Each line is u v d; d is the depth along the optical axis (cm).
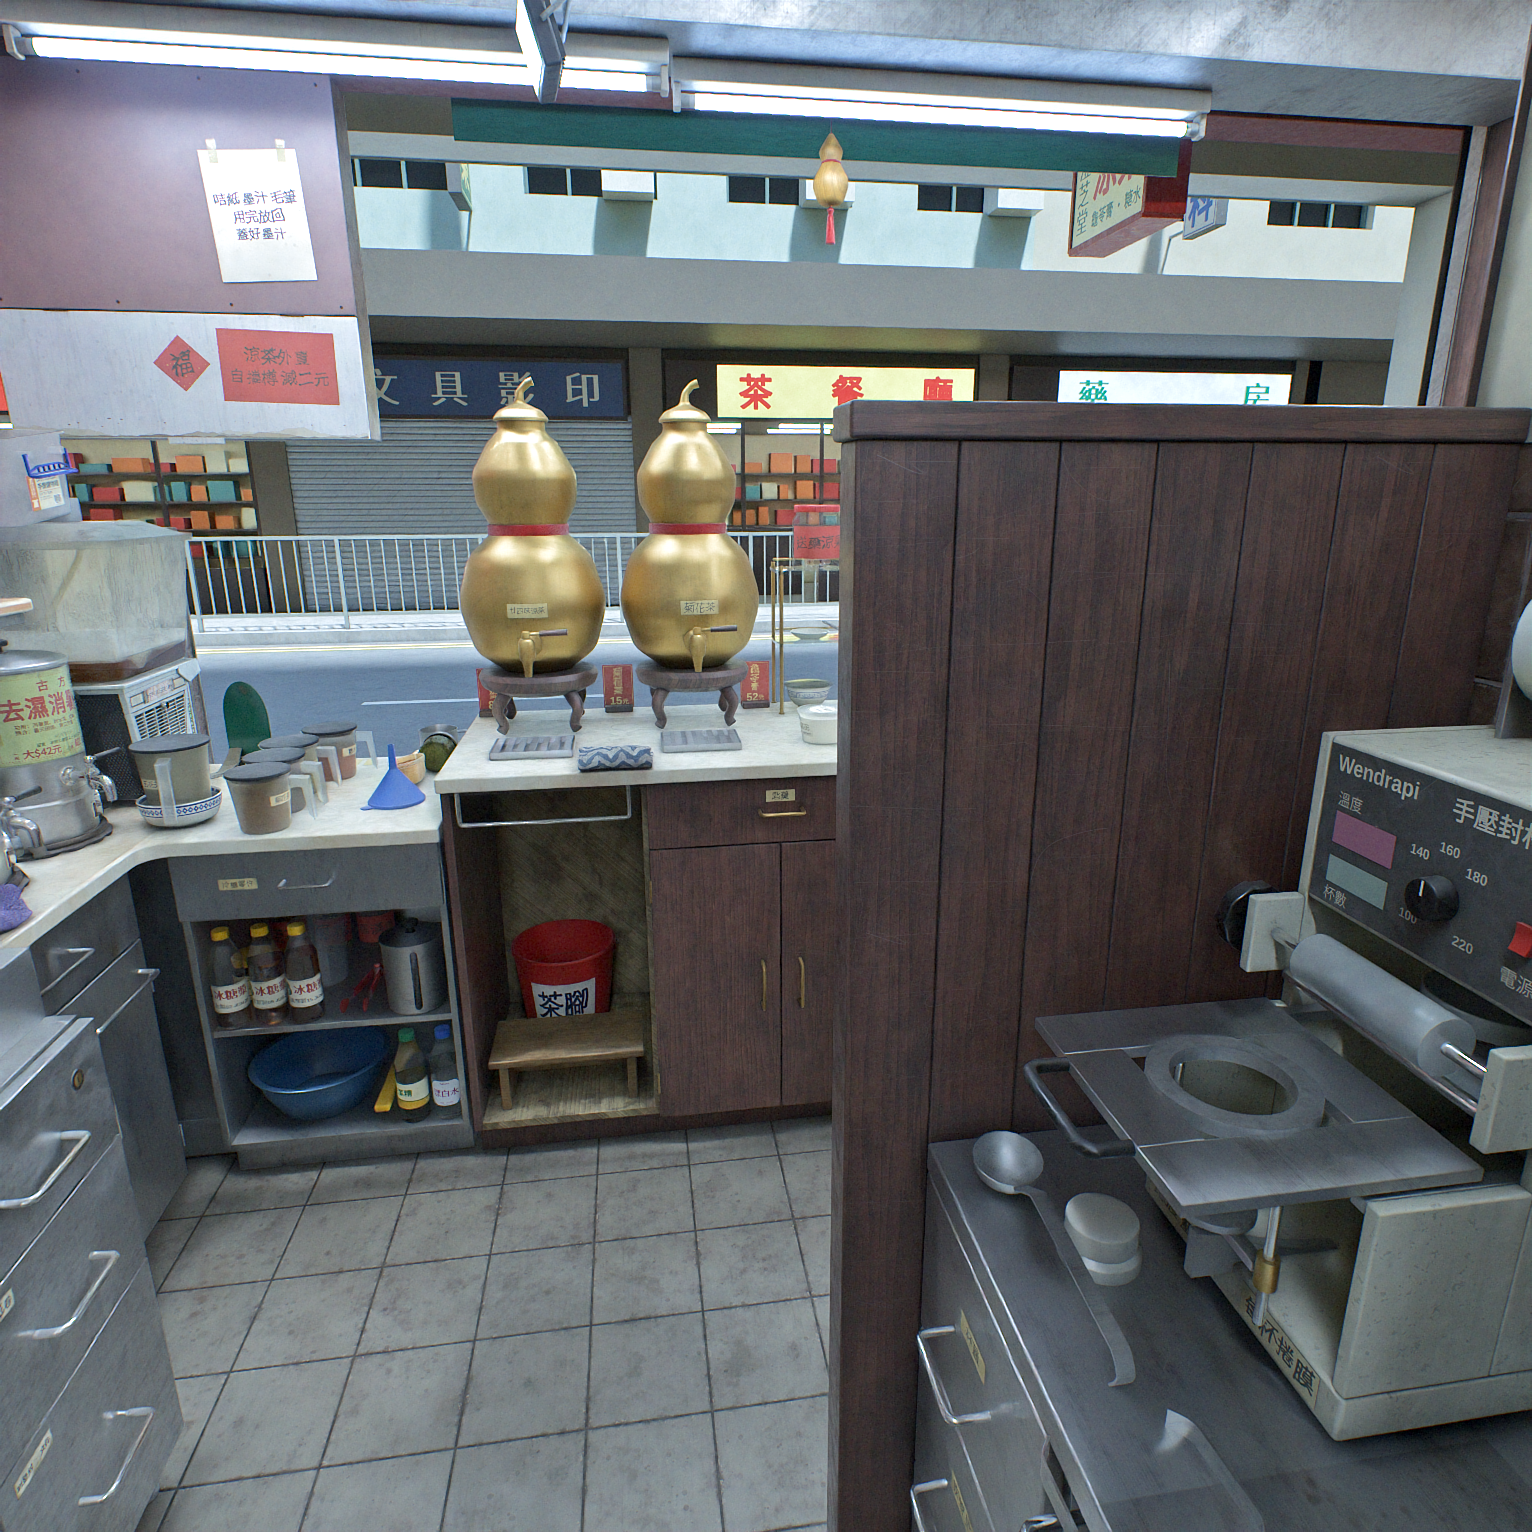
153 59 184.5
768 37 195.1
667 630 211.4
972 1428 86.2
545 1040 219.1
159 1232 193.2
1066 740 88.0
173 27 182.0
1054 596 84.1
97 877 164.5
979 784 87.8
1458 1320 63.0
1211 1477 63.5
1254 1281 67.7
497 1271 183.3
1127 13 200.1
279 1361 164.4
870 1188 98.1
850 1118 95.5
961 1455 89.9
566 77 195.2
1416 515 87.4
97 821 183.4
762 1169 210.7
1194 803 91.9
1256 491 84.4
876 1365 104.6
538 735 218.3
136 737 194.3
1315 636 89.1
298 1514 139.7
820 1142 219.5
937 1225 94.2
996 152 258.9
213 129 206.6
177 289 213.4
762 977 209.7
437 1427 152.6
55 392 214.7
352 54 202.1
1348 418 83.3
